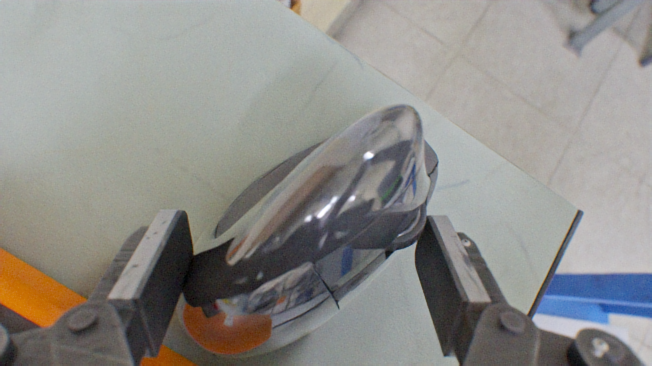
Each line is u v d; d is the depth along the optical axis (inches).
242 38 6.75
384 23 46.79
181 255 4.48
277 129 6.48
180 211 4.45
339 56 6.94
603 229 44.86
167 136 6.20
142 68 6.39
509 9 49.82
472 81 46.73
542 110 47.21
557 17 50.61
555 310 32.89
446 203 6.61
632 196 46.34
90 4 6.50
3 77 6.05
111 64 6.33
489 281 3.96
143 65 6.40
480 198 6.72
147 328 3.57
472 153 6.88
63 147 5.95
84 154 5.97
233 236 3.82
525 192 6.86
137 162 6.05
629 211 45.84
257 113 6.49
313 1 33.28
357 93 6.83
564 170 45.83
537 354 3.26
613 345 3.07
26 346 3.07
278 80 6.67
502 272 6.48
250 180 6.23
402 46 46.44
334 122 6.65
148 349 3.74
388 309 6.09
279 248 3.49
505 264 6.52
